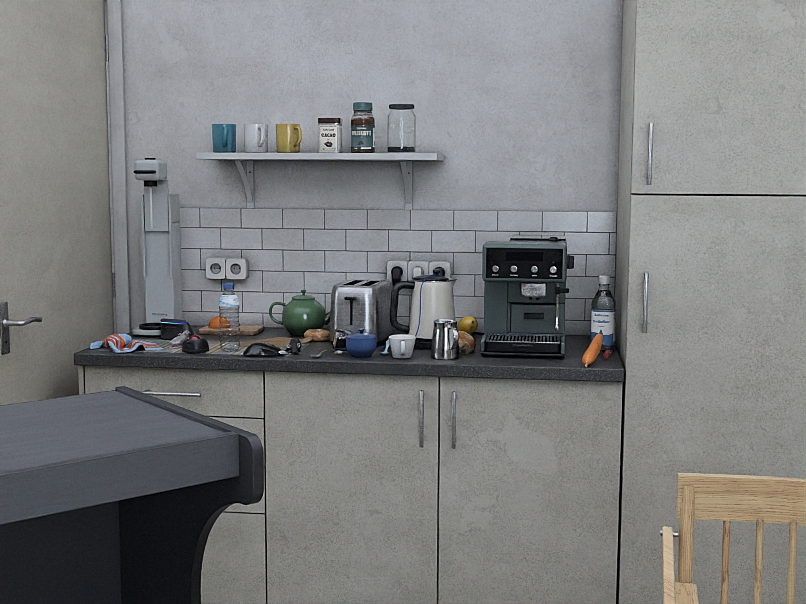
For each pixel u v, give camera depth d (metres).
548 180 3.545
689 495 1.888
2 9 3.001
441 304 3.290
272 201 3.684
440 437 3.094
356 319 3.301
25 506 1.099
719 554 3.023
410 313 3.339
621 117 3.412
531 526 3.089
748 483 1.877
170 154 3.714
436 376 3.046
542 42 3.494
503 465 3.078
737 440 2.977
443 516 3.122
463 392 3.069
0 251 3.018
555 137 3.525
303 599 3.214
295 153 3.427
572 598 3.098
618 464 3.031
